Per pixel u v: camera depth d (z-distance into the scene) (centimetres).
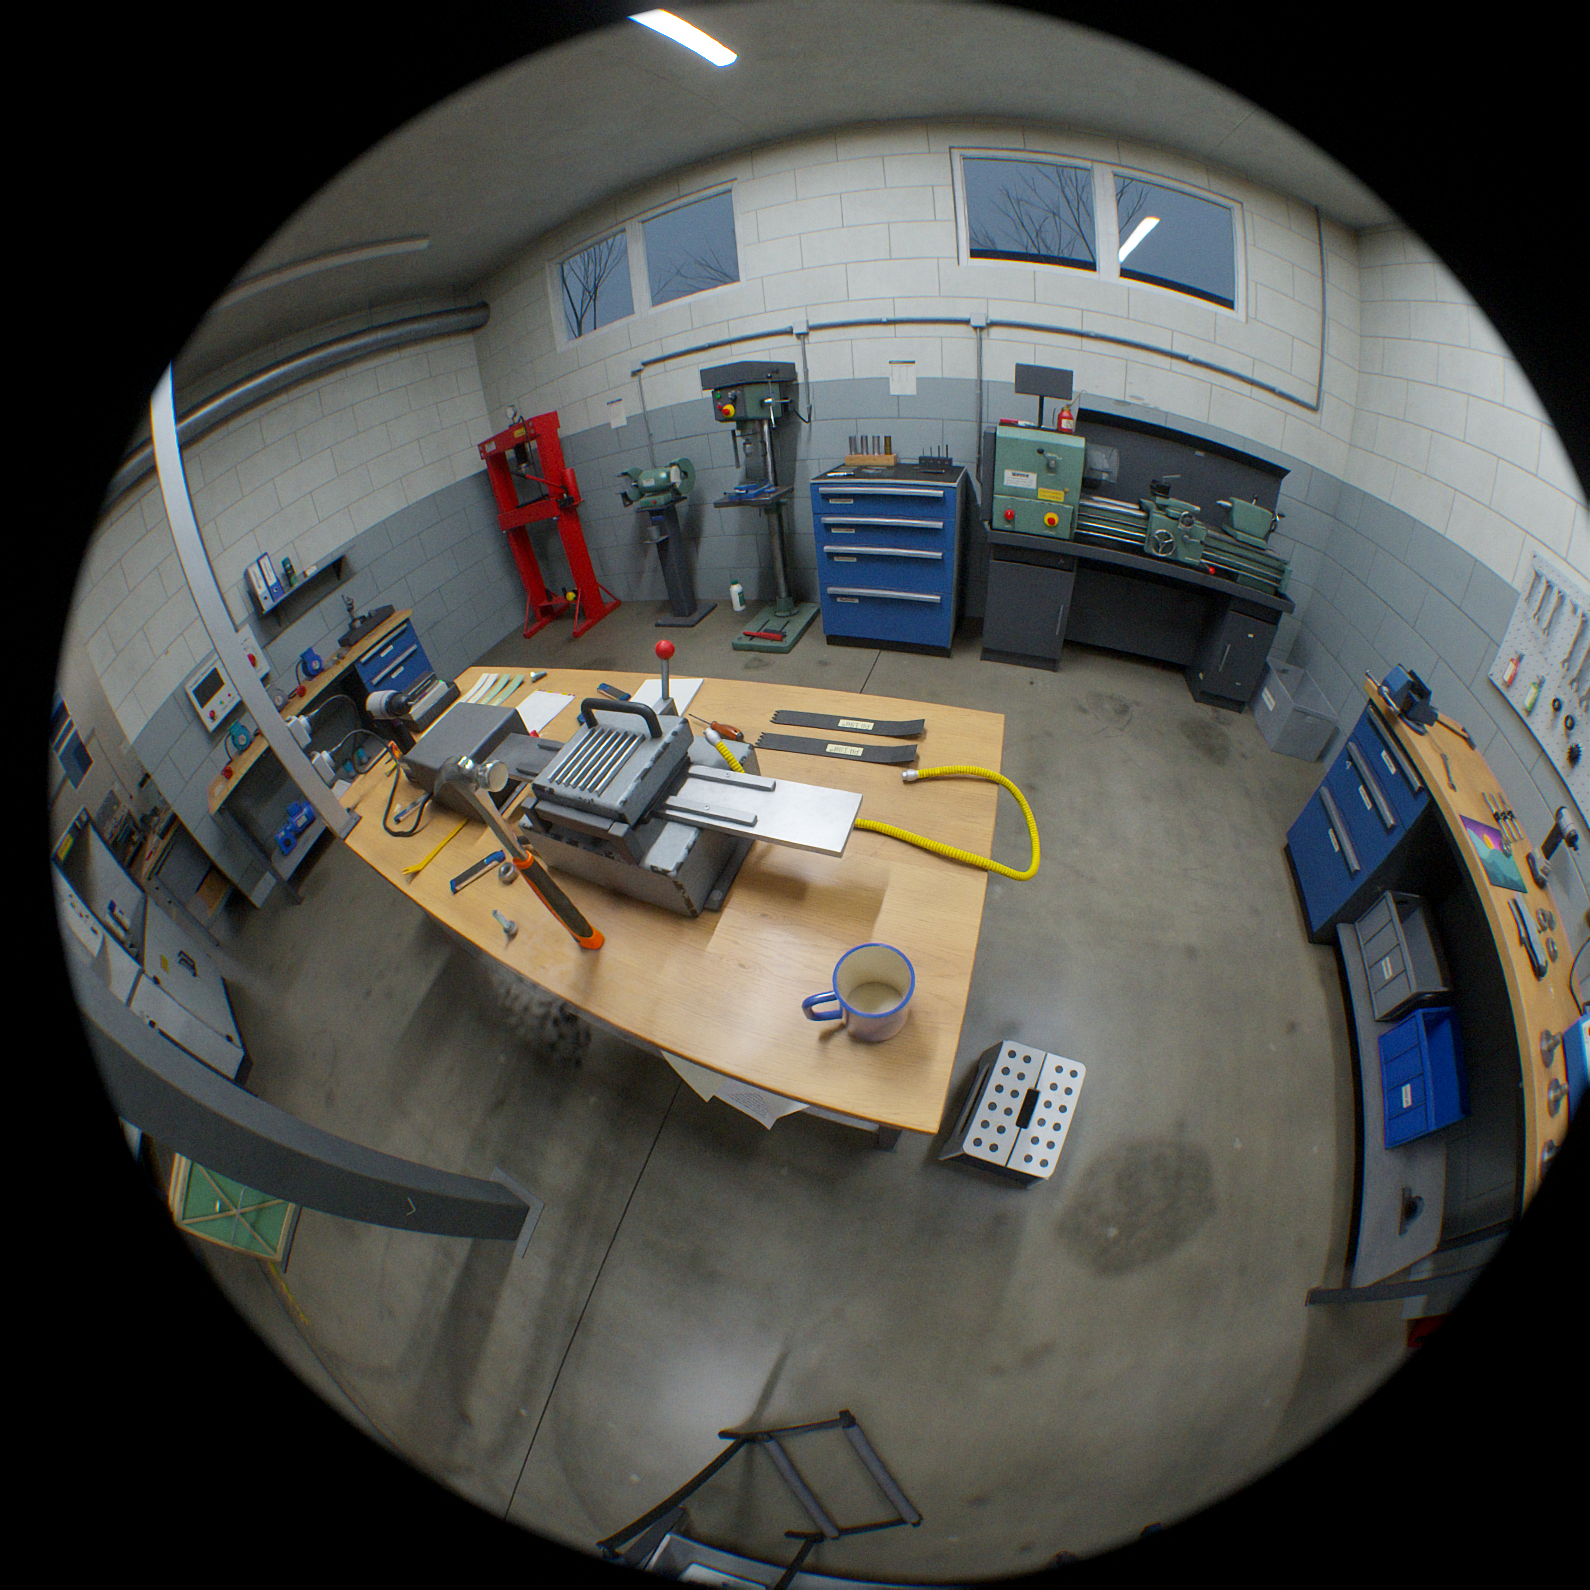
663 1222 90.4
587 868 62.2
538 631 353.0
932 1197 95.3
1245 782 185.2
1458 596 72.9
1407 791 80.0
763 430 218.9
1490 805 53.4
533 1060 121.4
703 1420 45.9
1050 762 201.9
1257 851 157.8
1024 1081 97.1
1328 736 176.7
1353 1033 95.3
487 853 70.9
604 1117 110.9
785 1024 51.3
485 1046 122.7
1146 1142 95.4
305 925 149.8
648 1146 105.9
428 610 274.8
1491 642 57.8
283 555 137.9
